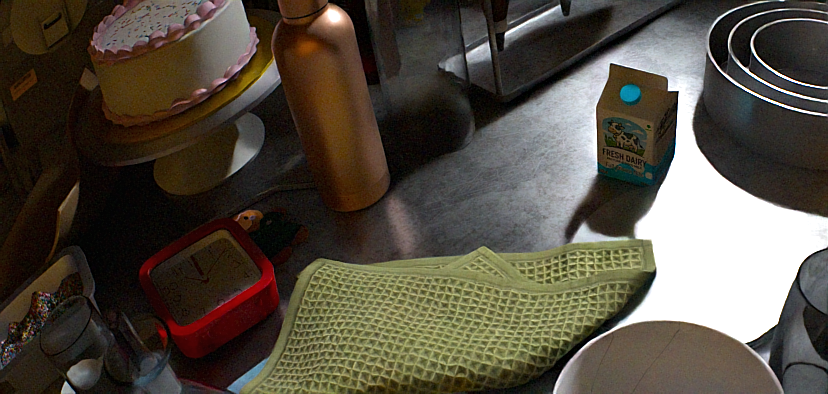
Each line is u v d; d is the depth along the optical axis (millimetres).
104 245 670
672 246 645
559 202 705
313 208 704
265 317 596
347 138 638
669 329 498
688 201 686
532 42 918
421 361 535
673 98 685
